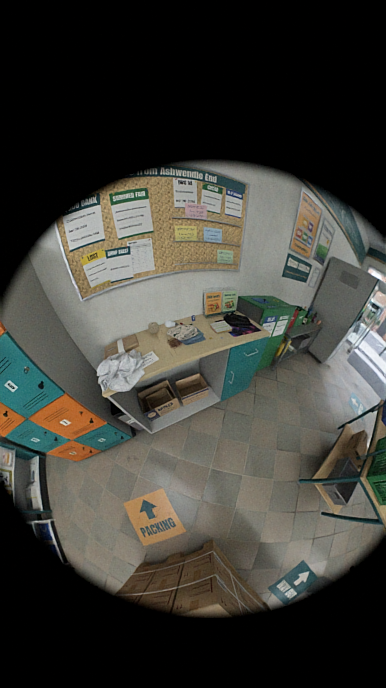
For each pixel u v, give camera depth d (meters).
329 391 1.742
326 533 0.610
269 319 1.050
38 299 0.243
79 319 0.550
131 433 1.161
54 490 0.666
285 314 1.102
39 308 0.263
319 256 0.949
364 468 0.429
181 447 1.242
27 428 0.334
